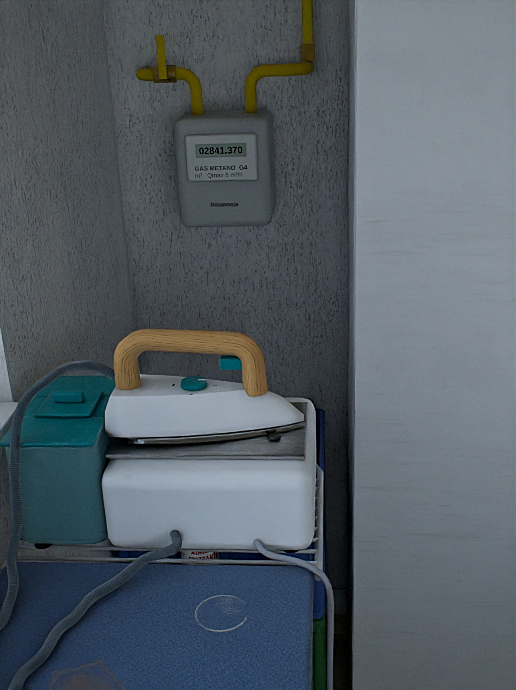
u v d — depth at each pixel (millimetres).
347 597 2184
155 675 831
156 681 824
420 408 1477
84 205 1562
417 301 1402
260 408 1048
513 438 1484
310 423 1106
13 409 1180
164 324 1953
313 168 1787
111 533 1024
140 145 1798
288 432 1061
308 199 1814
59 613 923
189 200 1673
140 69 1669
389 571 1614
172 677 828
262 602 927
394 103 1283
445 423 1484
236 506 991
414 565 1604
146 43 1717
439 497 1543
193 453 1020
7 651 871
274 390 1996
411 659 1692
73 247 1493
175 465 1007
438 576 1610
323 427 1812
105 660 853
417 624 1657
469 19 1229
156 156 1805
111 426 1033
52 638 870
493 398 1458
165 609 922
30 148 1281
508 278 1374
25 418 1060
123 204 1851
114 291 1775
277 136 1768
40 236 1323
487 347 1423
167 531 1013
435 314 1408
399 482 1537
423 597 1631
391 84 1273
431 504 1550
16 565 960
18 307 1228
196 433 1038
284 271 1880
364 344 1439
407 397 1470
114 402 1036
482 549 1578
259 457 1009
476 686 1705
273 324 1931
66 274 1452
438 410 1475
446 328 1416
